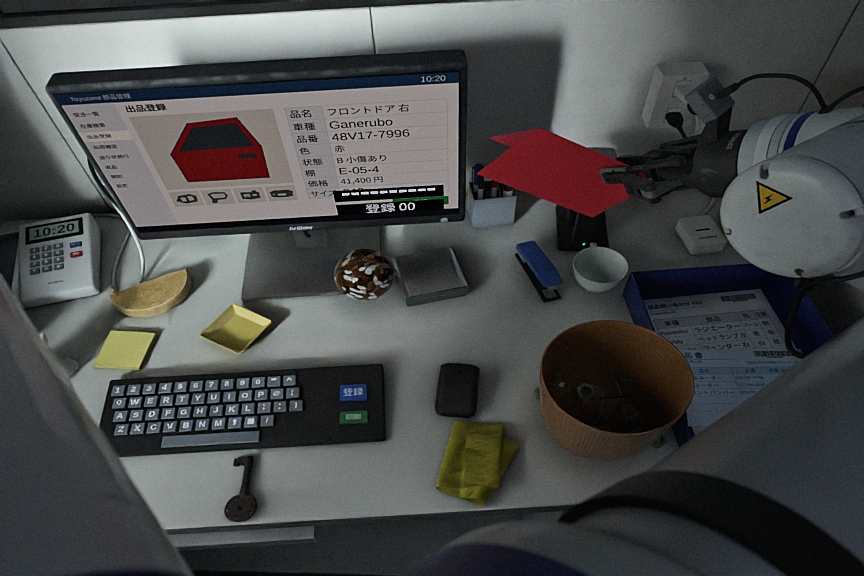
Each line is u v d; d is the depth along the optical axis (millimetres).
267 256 1237
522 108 1199
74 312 1180
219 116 925
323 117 936
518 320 1133
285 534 955
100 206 1354
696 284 1151
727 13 1061
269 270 1214
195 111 915
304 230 1140
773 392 232
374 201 1085
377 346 1108
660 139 1280
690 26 1077
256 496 944
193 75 880
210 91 889
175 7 1011
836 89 1200
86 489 119
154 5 1018
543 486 939
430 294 1143
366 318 1147
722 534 150
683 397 881
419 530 1592
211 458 985
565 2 1030
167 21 1023
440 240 1265
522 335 1112
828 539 150
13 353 142
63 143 1212
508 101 1185
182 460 985
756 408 219
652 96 1167
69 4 1003
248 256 1239
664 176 700
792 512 156
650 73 1150
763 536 147
